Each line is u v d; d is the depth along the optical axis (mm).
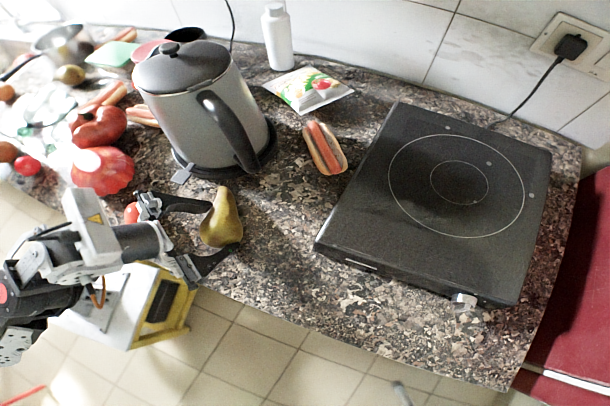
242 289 424
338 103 546
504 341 391
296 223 460
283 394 1087
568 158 506
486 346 390
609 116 421
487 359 382
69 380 1077
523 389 397
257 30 571
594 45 311
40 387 1015
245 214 466
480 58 444
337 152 474
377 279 429
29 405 1014
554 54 360
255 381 1107
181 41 564
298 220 462
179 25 622
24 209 1390
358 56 556
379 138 441
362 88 561
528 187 412
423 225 391
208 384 1099
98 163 423
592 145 505
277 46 505
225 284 427
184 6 549
